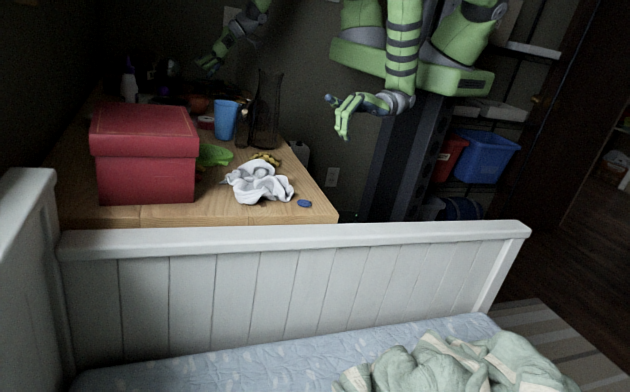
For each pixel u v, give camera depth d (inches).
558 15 79.92
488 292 37.92
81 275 22.54
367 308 33.38
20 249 16.85
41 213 19.52
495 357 25.52
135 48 53.66
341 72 69.49
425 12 48.49
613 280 91.51
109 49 55.50
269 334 30.66
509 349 24.88
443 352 26.40
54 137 33.42
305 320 31.34
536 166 94.15
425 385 22.12
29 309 18.72
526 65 83.43
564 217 113.87
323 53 66.65
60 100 35.27
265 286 28.00
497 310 71.76
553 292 81.59
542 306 75.74
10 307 15.79
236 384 25.34
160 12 55.46
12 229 15.24
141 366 25.21
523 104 88.69
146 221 25.05
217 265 25.59
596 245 108.15
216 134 40.15
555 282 85.49
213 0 57.03
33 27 28.12
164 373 25.05
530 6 76.51
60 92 35.26
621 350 68.56
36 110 28.80
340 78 69.99
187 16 56.87
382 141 62.16
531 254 95.50
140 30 55.68
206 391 24.49
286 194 31.01
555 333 68.93
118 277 23.55
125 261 23.09
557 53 69.56
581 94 87.63
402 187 61.04
